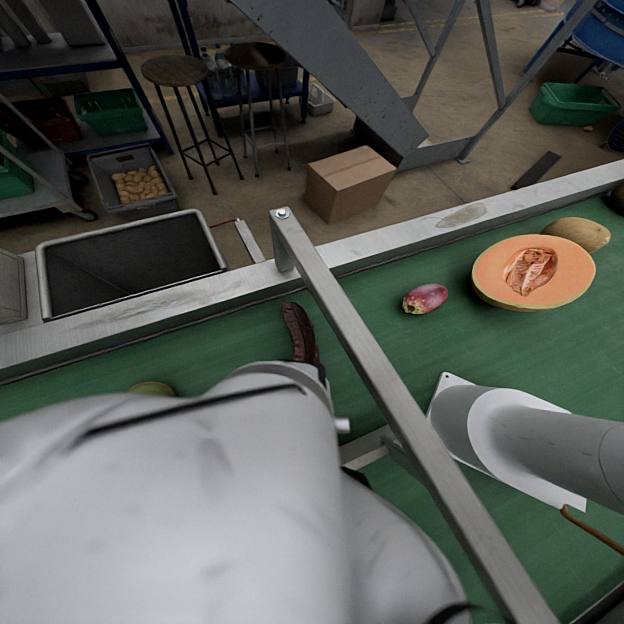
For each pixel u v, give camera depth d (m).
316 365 0.136
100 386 0.318
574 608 0.252
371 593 0.080
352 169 1.290
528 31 3.003
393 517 0.108
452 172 1.783
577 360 0.367
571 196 0.469
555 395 0.344
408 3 1.323
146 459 0.051
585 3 1.059
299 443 0.063
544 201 0.443
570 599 0.255
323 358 0.349
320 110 1.964
